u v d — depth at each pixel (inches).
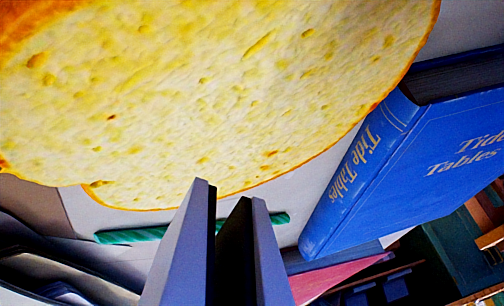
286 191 9.84
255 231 2.66
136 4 3.08
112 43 3.34
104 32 3.22
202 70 3.95
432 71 6.95
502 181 136.25
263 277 2.35
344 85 5.06
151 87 3.92
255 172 6.30
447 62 7.01
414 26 4.53
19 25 2.90
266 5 3.53
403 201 10.97
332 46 4.33
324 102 5.24
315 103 5.20
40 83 3.44
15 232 6.95
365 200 9.66
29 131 3.85
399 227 13.79
